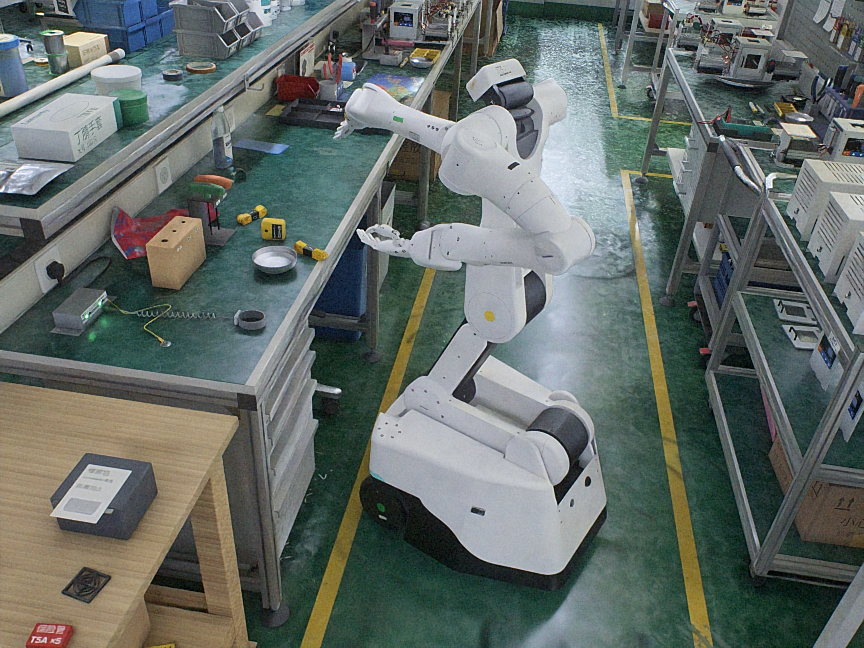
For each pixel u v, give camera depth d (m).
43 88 1.814
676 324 3.260
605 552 2.192
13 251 1.666
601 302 3.376
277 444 1.843
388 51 3.500
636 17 6.024
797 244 2.042
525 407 2.095
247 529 1.865
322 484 2.348
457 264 1.671
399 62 3.539
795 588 2.126
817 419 1.949
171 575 2.024
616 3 8.237
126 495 1.185
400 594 2.029
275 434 1.738
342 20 3.925
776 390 2.043
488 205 1.713
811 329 2.303
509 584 2.078
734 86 3.540
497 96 1.567
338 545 2.153
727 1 5.277
